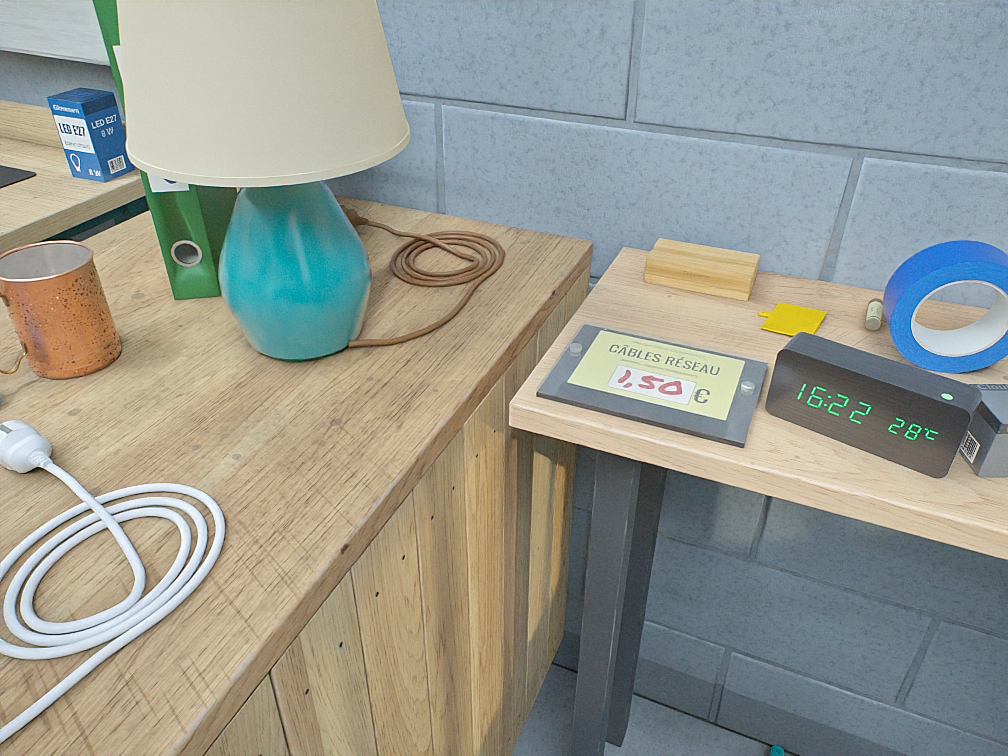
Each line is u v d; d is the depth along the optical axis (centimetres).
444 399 72.5
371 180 111.8
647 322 84.5
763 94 85.4
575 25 89.6
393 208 110.9
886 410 63.6
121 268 94.5
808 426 68.8
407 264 96.0
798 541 114.3
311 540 57.7
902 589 111.5
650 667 142.4
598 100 92.9
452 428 71.6
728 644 131.2
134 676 48.3
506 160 101.5
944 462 62.6
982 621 109.0
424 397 72.7
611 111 92.9
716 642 132.6
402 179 109.6
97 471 64.0
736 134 88.9
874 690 123.5
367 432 68.3
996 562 103.5
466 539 83.3
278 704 54.6
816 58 81.7
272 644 51.3
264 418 70.0
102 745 44.7
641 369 75.8
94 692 47.5
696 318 85.2
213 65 57.0
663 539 124.9
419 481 67.9
